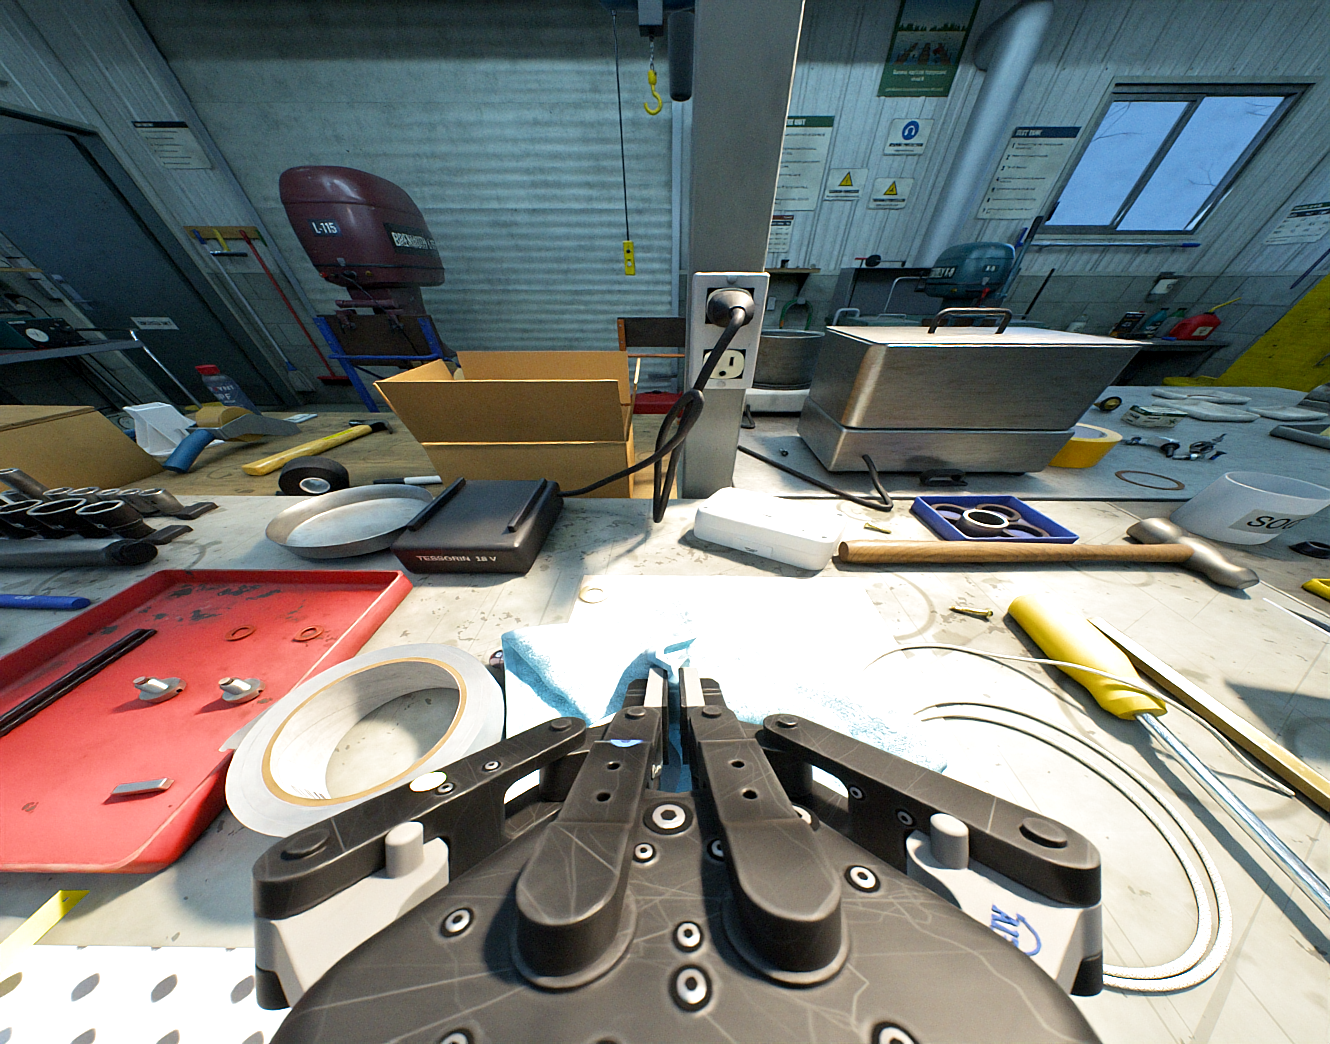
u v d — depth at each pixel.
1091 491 0.504
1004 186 2.575
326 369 3.519
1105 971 0.151
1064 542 0.382
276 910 0.056
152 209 2.625
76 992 0.147
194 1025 0.140
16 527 0.380
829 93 2.290
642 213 2.655
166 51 2.178
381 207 1.902
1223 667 0.273
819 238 2.794
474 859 0.076
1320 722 0.239
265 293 3.077
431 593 0.336
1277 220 2.655
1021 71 2.000
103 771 0.211
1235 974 0.152
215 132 2.399
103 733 0.229
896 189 2.591
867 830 0.078
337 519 0.426
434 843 0.070
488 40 2.142
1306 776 0.203
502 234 2.742
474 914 0.051
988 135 2.167
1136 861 0.181
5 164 2.468
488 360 0.648
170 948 0.156
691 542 0.402
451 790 0.075
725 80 0.246
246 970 0.151
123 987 0.148
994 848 0.062
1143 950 0.157
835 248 2.836
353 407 3.642
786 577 0.354
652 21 1.631
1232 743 0.228
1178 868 0.179
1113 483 0.524
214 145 2.399
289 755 0.194
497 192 2.592
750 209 0.292
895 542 0.360
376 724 0.236
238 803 0.166
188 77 2.250
